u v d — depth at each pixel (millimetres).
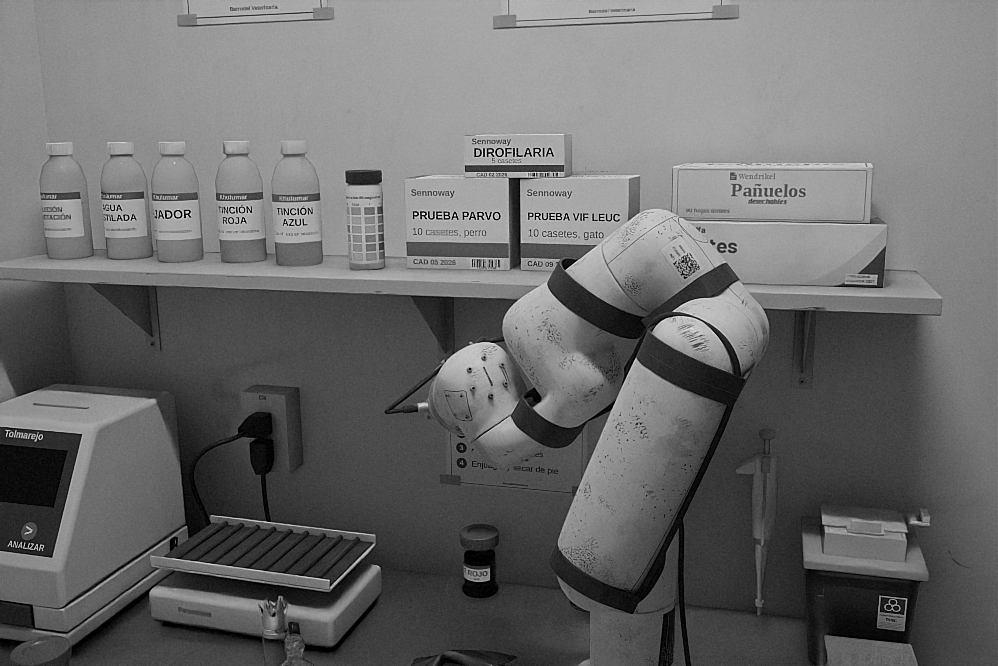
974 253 1092
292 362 1365
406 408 996
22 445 1197
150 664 1135
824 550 1082
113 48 1344
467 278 1093
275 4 1263
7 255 1338
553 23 1168
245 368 1389
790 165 1038
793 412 1184
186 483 1459
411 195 1157
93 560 1187
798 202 1007
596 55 1163
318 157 1291
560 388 852
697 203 1043
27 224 1371
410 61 1229
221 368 1400
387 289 1095
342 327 1332
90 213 1409
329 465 1383
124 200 1274
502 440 891
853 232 990
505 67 1197
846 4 1076
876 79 1083
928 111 1075
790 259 1012
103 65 1353
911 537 1121
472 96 1216
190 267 1210
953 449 1141
